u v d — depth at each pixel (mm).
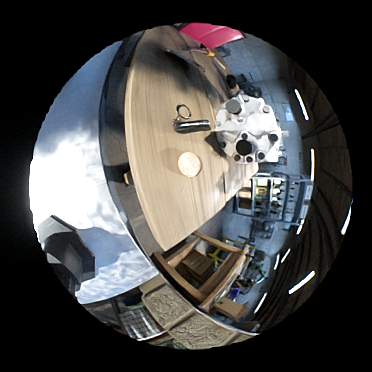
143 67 67
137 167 101
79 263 67
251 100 111
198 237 1121
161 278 423
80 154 109
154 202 119
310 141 1728
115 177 659
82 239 107
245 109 129
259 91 2331
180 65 111
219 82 226
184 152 146
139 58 51
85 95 64
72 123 71
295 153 2574
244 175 354
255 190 1891
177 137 135
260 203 1903
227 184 249
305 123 1593
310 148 1843
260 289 2524
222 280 528
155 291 320
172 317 163
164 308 215
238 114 138
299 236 2785
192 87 144
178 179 142
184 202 153
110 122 543
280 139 173
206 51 141
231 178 265
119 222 184
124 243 188
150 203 115
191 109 148
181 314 185
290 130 2384
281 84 1434
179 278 600
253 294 2435
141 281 204
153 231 136
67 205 89
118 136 627
